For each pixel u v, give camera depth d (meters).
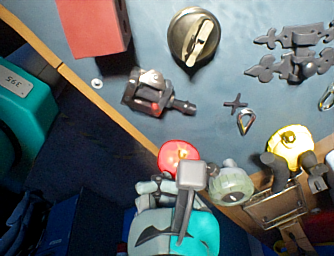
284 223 0.557
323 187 0.279
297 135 0.301
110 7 0.162
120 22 0.177
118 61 0.247
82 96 1.320
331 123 0.330
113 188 1.990
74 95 1.312
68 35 0.174
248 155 0.368
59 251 1.484
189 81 0.268
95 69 0.252
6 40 1.046
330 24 0.223
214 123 0.316
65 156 1.673
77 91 1.295
